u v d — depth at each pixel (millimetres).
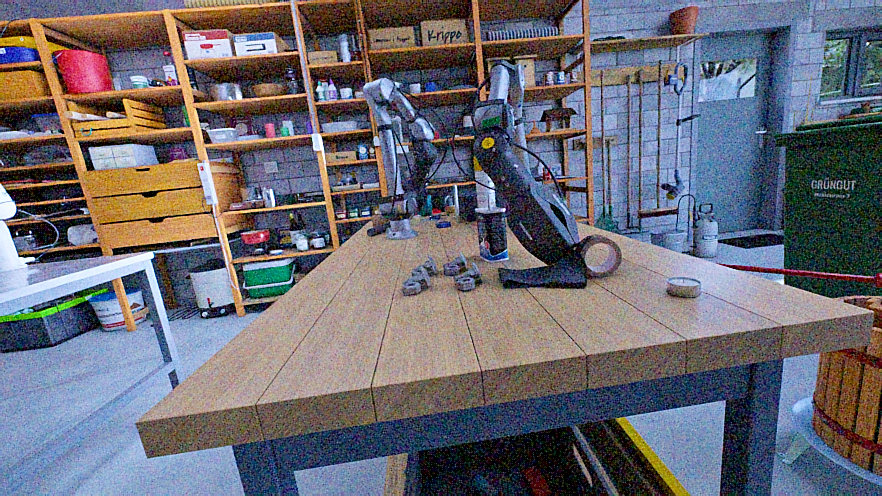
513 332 398
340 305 548
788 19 3221
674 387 420
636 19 3102
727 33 3268
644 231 3432
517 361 338
